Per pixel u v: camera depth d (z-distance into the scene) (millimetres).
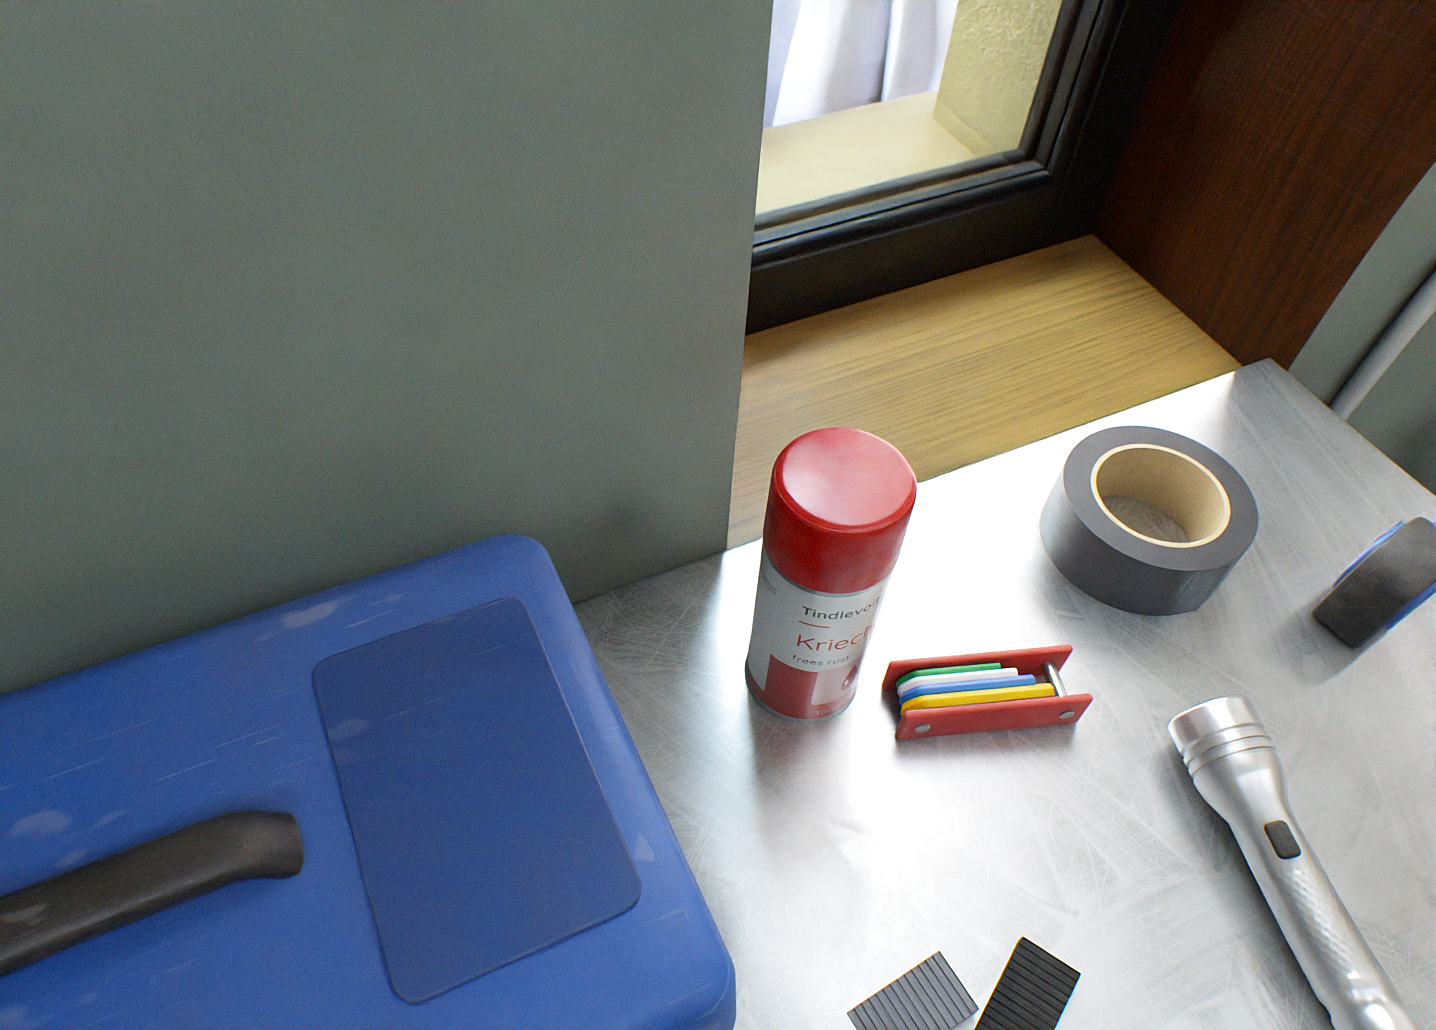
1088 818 520
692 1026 300
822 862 502
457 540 510
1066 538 604
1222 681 573
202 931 304
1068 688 568
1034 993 460
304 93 317
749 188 422
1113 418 706
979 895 494
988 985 467
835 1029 454
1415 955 482
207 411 390
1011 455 681
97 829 323
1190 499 629
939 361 819
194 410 387
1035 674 569
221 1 288
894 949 476
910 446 758
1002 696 534
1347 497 665
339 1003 292
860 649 503
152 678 358
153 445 391
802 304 839
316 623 374
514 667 362
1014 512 649
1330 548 637
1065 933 483
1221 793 501
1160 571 567
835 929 482
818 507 421
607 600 598
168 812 327
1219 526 587
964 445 760
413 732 345
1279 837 478
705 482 565
